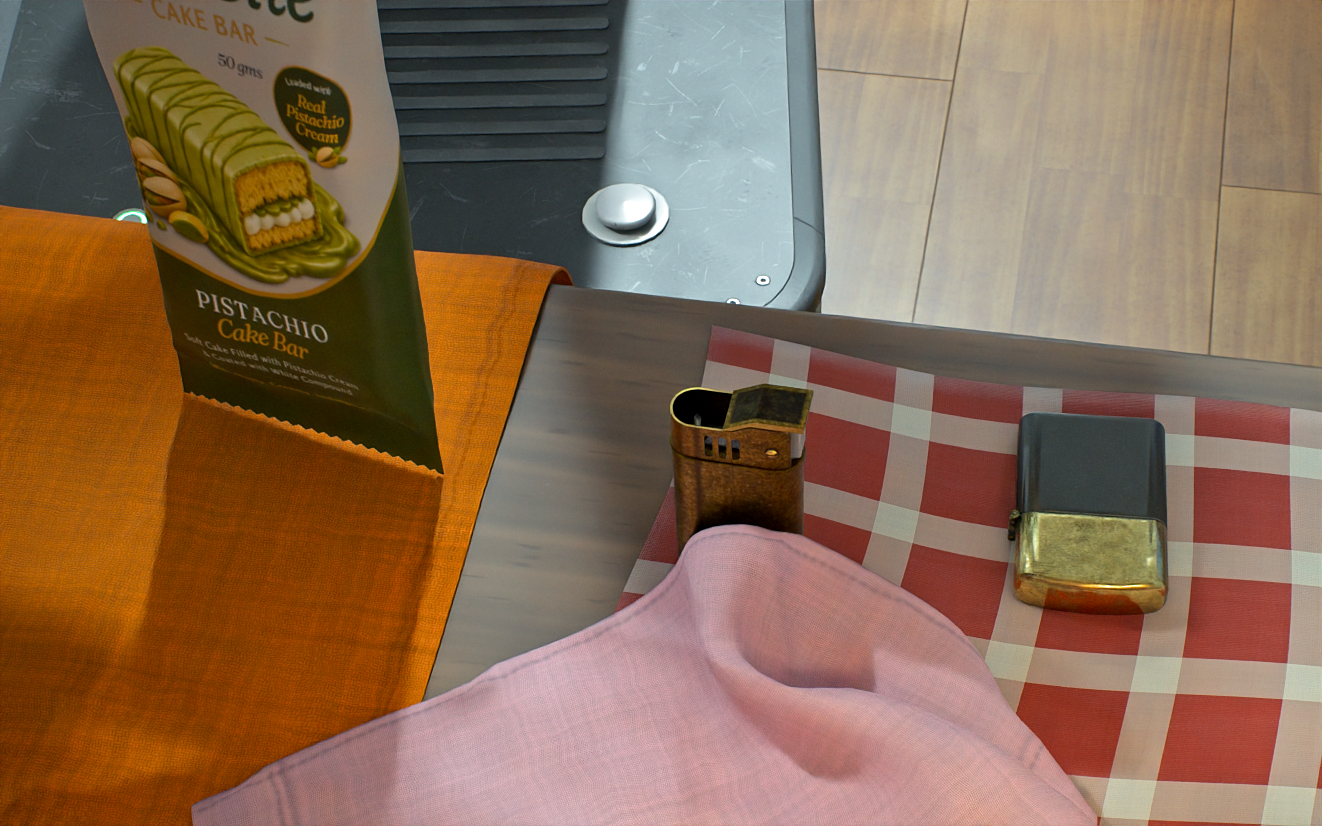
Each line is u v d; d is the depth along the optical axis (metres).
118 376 0.658
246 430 0.645
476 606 0.606
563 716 0.578
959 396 0.643
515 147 1.384
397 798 0.567
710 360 0.655
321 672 0.593
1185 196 1.707
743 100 1.402
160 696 0.590
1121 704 0.580
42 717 0.585
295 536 0.621
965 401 0.642
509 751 0.574
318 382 0.613
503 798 0.566
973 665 0.565
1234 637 0.591
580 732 0.575
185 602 0.608
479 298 0.670
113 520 0.624
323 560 0.616
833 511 0.620
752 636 0.558
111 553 0.617
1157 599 0.592
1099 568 0.591
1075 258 1.673
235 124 0.550
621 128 1.391
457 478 0.631
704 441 0.546
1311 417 0.635
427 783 0.570
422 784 0.570
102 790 0.574
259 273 0.585
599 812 0.561
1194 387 0.644
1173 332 1.625
